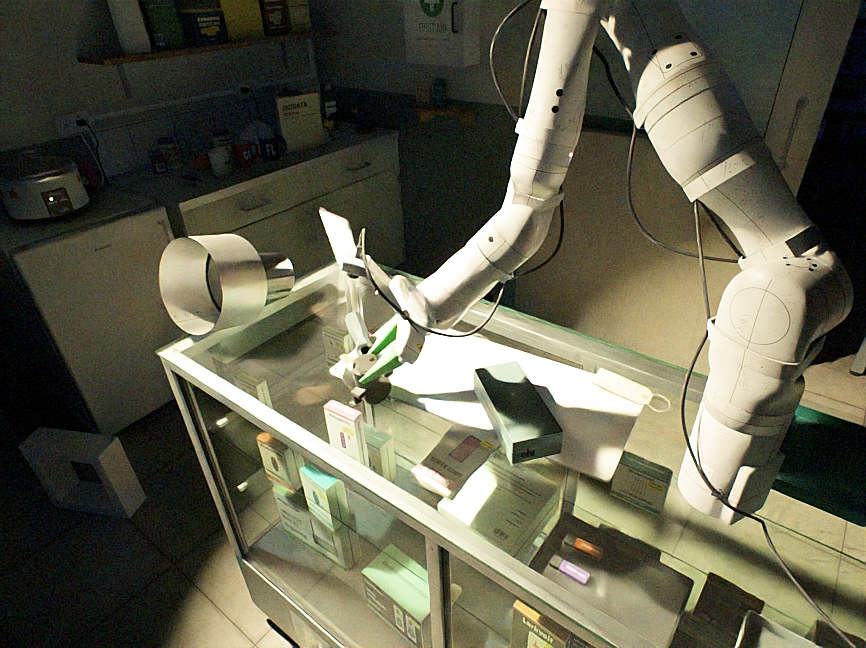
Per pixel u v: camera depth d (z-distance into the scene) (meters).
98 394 2.010
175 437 2.145
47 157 1.878
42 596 1.605
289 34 2.586
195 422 1.113
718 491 0.659
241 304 0.993
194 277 1.099
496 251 0.692
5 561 1.706
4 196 1.801
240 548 1.335
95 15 2.092
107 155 2.264
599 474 0.738
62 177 1.834
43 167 1.807
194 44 2.257
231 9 2.361
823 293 0.515
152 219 1.969
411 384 0.912
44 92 2.040
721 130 0.545
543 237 0.692
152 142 2.390
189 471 1.994
